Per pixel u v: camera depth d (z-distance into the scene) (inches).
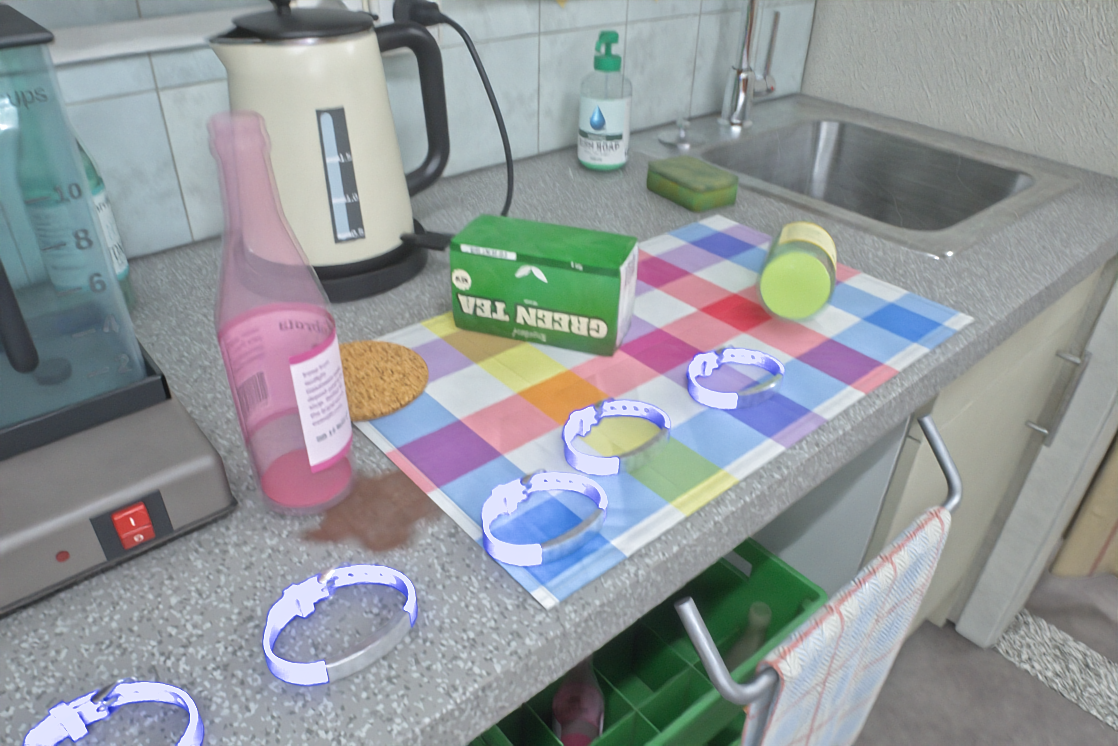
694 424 21.34
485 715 15.12
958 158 42.94
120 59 26.00
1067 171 41.12
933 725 52.20
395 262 28.05
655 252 30.60
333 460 17.57
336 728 13.68
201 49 27.58
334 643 15.19
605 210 34.27
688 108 46.44
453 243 23.64
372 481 19.14
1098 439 46.43
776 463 20.12
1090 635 58.59
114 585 16.19
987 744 51.01
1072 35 40.13
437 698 14.25
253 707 13.96
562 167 38.91
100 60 25.61
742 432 21.09
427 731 13.98
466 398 22.10
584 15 38.30
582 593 16.41
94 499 15.58
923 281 29.25
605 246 23.57
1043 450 48.79
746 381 23.17
